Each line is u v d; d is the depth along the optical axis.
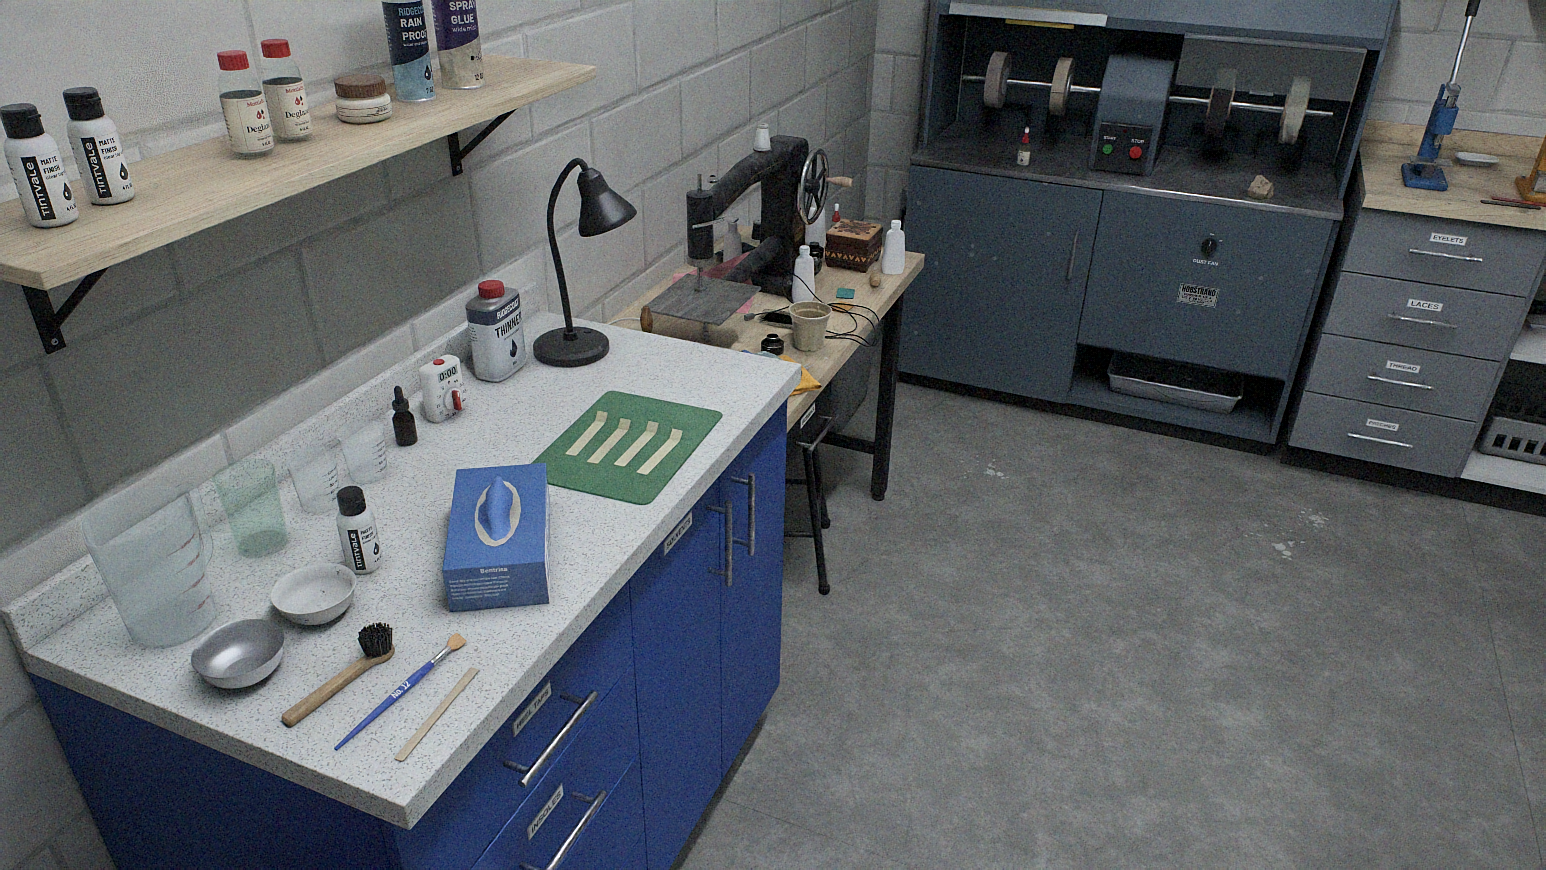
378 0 1.617
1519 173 3.038
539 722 1.384
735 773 2.298
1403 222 2.886
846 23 3.495
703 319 2.168
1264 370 3.254
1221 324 3.241
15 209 1.155
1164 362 3.770
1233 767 2.328
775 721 2.428
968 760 2.336
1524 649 2.664
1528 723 2.449
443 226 1.867
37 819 1.382
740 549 1.953
